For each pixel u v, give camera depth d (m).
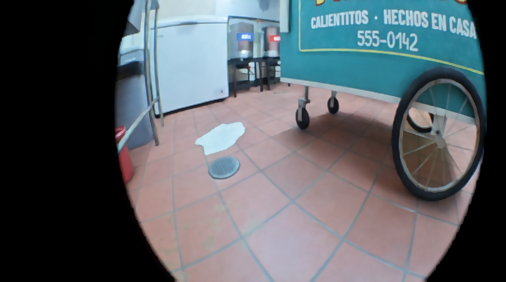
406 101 0.380
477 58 0.187
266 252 0.278
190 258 0.196
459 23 0.218
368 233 0.310
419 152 0.619
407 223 0.296
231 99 1.711
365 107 1.424
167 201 0.318
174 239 0.217
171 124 0.924
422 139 0.740
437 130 0.353
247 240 0.300
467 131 0.699
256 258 0.258
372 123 1.039
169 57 1.035
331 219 0.375
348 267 0.235
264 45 2.194
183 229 0.260
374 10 0.446
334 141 0.818
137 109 0.513
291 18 0.755
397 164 0.420
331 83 0.646
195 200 0.375
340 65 0.599
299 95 1.888
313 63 0.700
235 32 1.738
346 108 1.391
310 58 0.708
